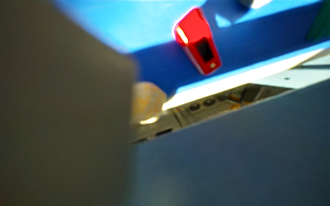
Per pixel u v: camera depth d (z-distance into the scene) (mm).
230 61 121
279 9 93
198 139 58
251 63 134
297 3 94
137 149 64
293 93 75
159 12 70
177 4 70
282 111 61
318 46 149
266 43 117
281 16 98
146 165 51
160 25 76
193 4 73
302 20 109
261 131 52
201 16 67
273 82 201
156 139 68
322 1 99
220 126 63
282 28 109
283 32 113
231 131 57
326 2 100
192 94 148
